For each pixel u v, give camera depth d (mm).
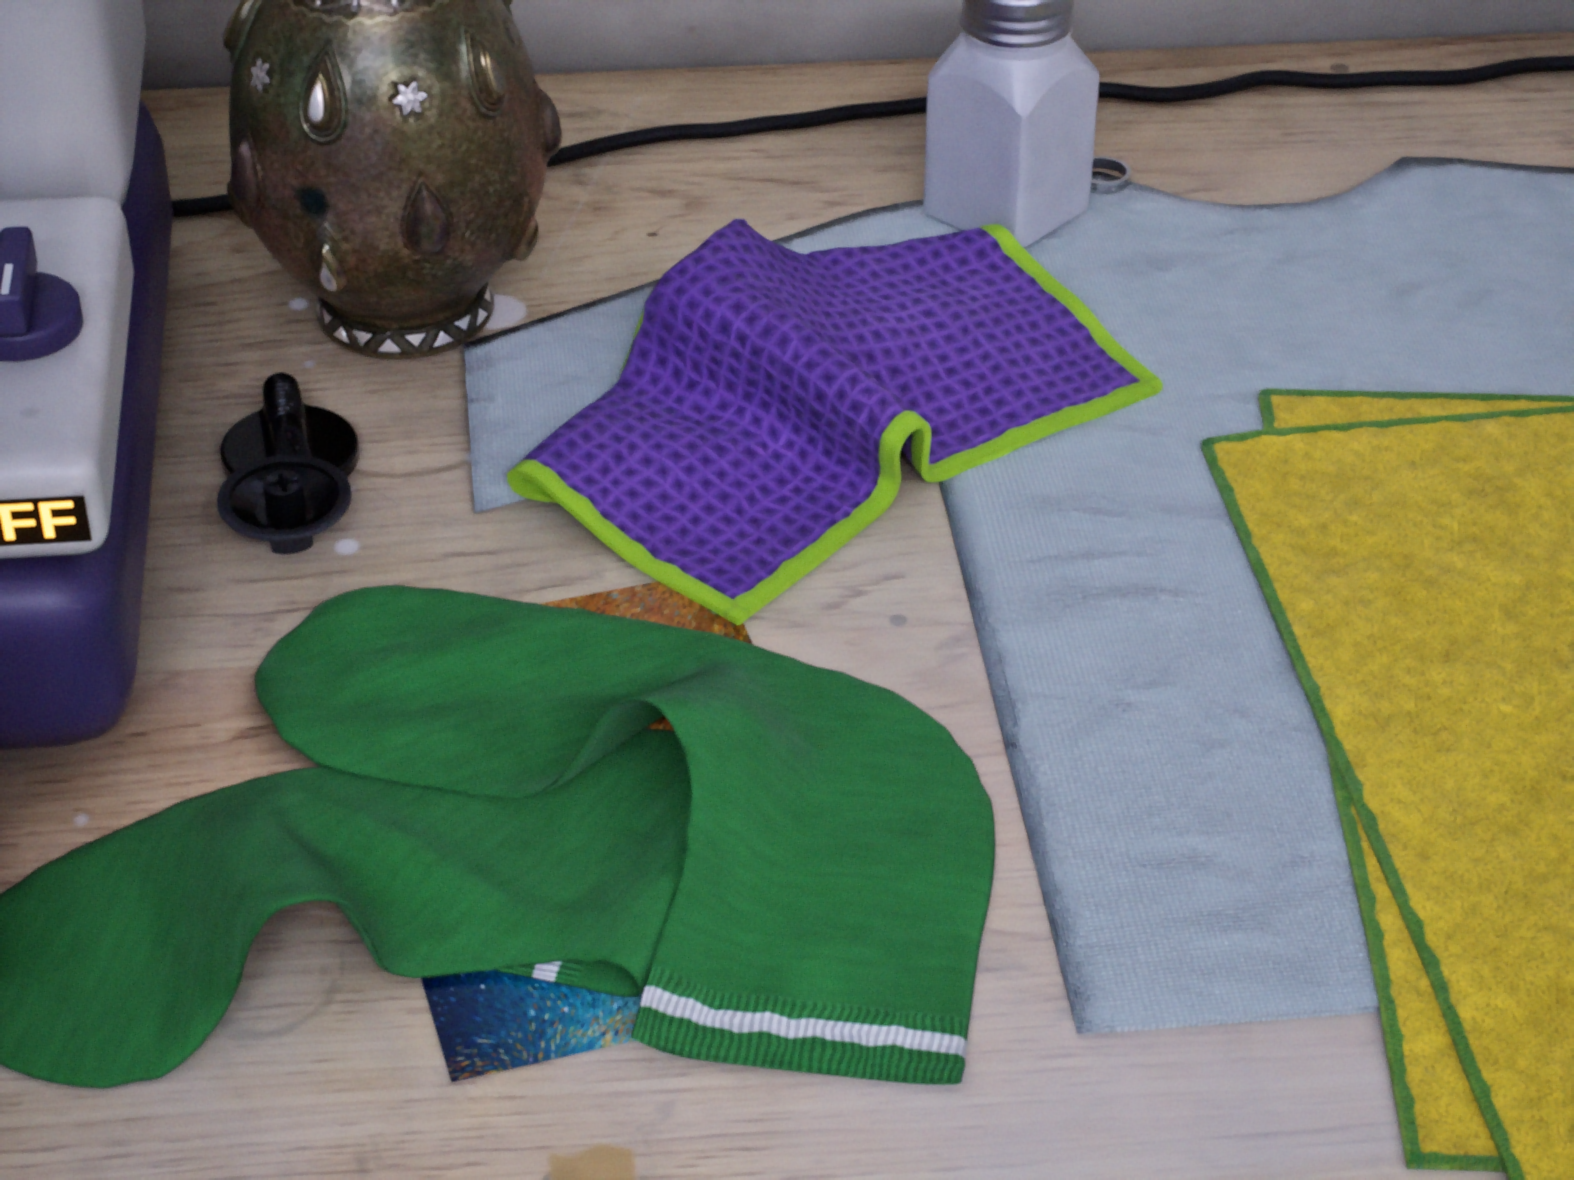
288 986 775
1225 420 971
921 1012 769
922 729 853
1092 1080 756
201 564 907
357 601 887
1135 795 834
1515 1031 766
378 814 816
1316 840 822
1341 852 819
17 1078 750
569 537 921
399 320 981
